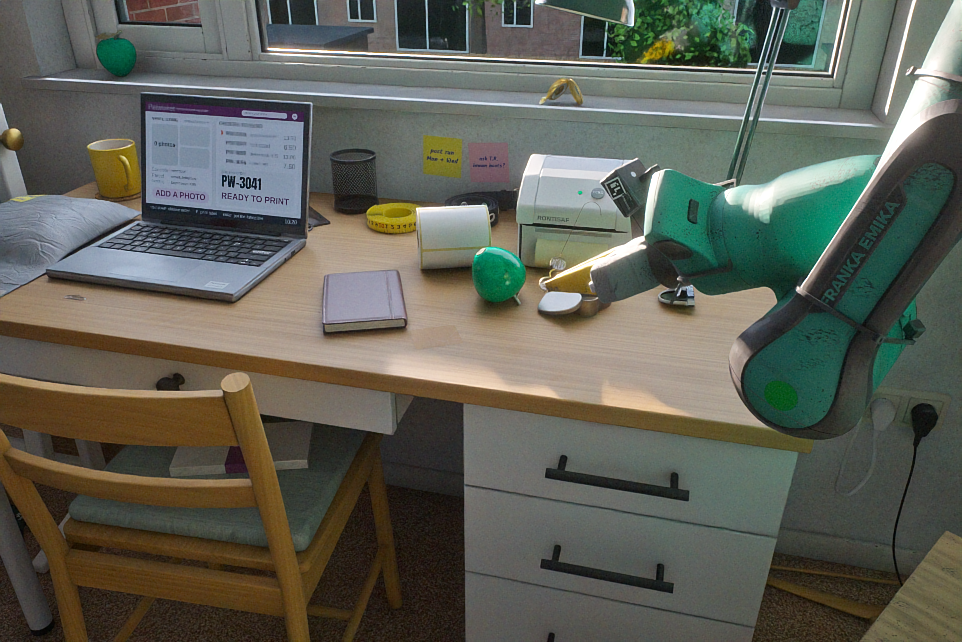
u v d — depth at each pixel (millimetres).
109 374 1014
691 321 990
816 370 513
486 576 1012
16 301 1038
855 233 479
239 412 776
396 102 1354
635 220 694
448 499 1766
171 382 956
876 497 1510
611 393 839
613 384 855
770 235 582
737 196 615
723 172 1296
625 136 1309
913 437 1432
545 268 1140
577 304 976
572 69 1385
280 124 1189
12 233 1159
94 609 1483
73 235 1187
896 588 1533
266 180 1211
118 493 886
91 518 1055
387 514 1369
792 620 1462
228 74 1550
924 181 449
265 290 1070
